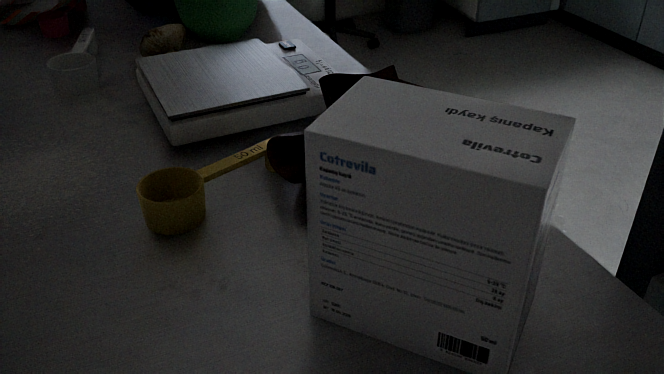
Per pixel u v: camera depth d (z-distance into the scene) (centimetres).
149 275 45.2
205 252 47.3
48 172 56.6
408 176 32.6
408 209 33.7
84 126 63.7
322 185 35.6
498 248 32.3
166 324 41.3
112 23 88.9
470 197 31.5
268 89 62.1
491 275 33.4
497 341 35.6
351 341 40.1
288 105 62.1
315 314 41.6
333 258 38.2
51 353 39.3
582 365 38.5
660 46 288.6
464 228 32.7
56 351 39.4
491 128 34.2
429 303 36.5
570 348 39.6
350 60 77.8
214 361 38.7
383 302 38.1
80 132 62.7
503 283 33.3
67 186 54.7
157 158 58.6
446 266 34.5
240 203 52.6
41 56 78.9
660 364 38.5
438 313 36.5
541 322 41.4
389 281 37.0
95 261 46.5
